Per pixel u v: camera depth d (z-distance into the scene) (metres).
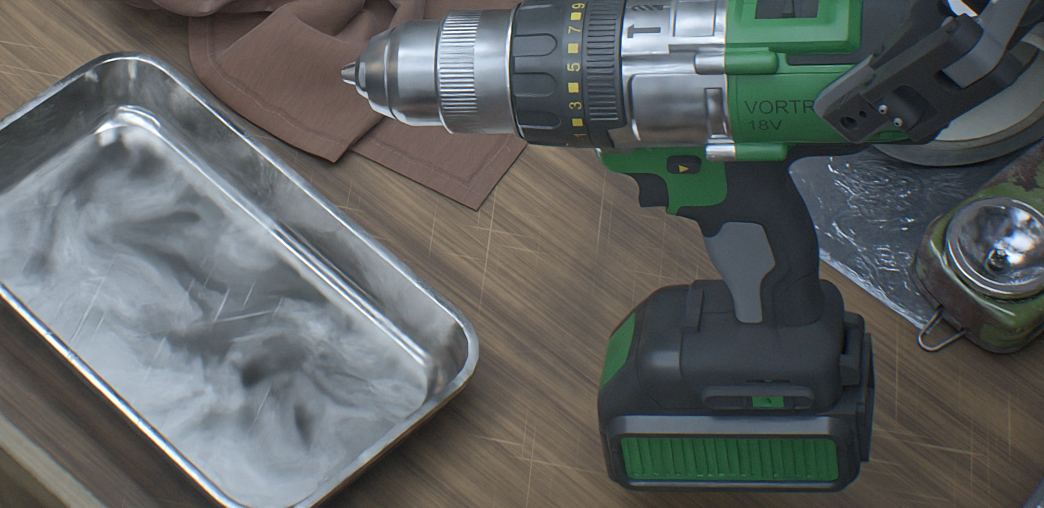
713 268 1.146
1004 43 0.767
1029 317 1.102
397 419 1.082
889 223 1.167
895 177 1.185
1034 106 1.161
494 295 1.131
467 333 1.078
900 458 1.080
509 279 1.137
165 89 1.173
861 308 1.134
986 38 0.763
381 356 1.104
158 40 1.222
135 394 1.084
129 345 1.101
